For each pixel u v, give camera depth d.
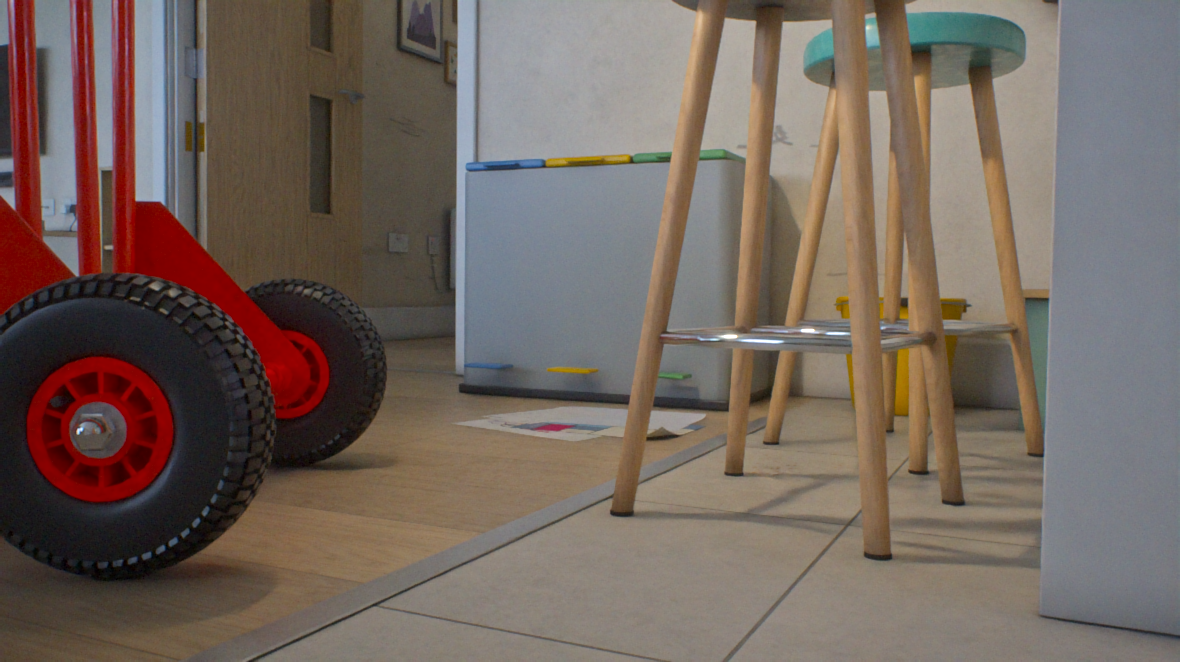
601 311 2.122
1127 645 0.696
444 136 4.793
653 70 2.458
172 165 3.232
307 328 1.303
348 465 1.354
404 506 1.107
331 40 3.859
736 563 0.893
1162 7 0.705
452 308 4.873
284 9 3.607
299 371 1.292
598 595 0.795
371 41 4.266
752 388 2.166
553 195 2.165
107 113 4.869
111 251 4.493
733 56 2.365
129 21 1.250
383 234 4.382
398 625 0.719
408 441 1.569
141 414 0.800
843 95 0.966
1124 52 0.717
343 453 1.450
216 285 1.286
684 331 1.128
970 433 1.735
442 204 4.794
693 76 1.064
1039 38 2.069
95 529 0.794
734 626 0.726
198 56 3.298
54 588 0.796
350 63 3.950
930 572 0.872
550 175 2.166
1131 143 0.717
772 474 1.326
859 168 0.952
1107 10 0.721
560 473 1.315
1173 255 0.707
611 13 2.503
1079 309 0.735
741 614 0.753
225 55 3.360
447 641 0.688
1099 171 0.726
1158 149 0.709
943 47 1.376
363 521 1.034
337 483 1.230
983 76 1.486
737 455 1.302
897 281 1.677
